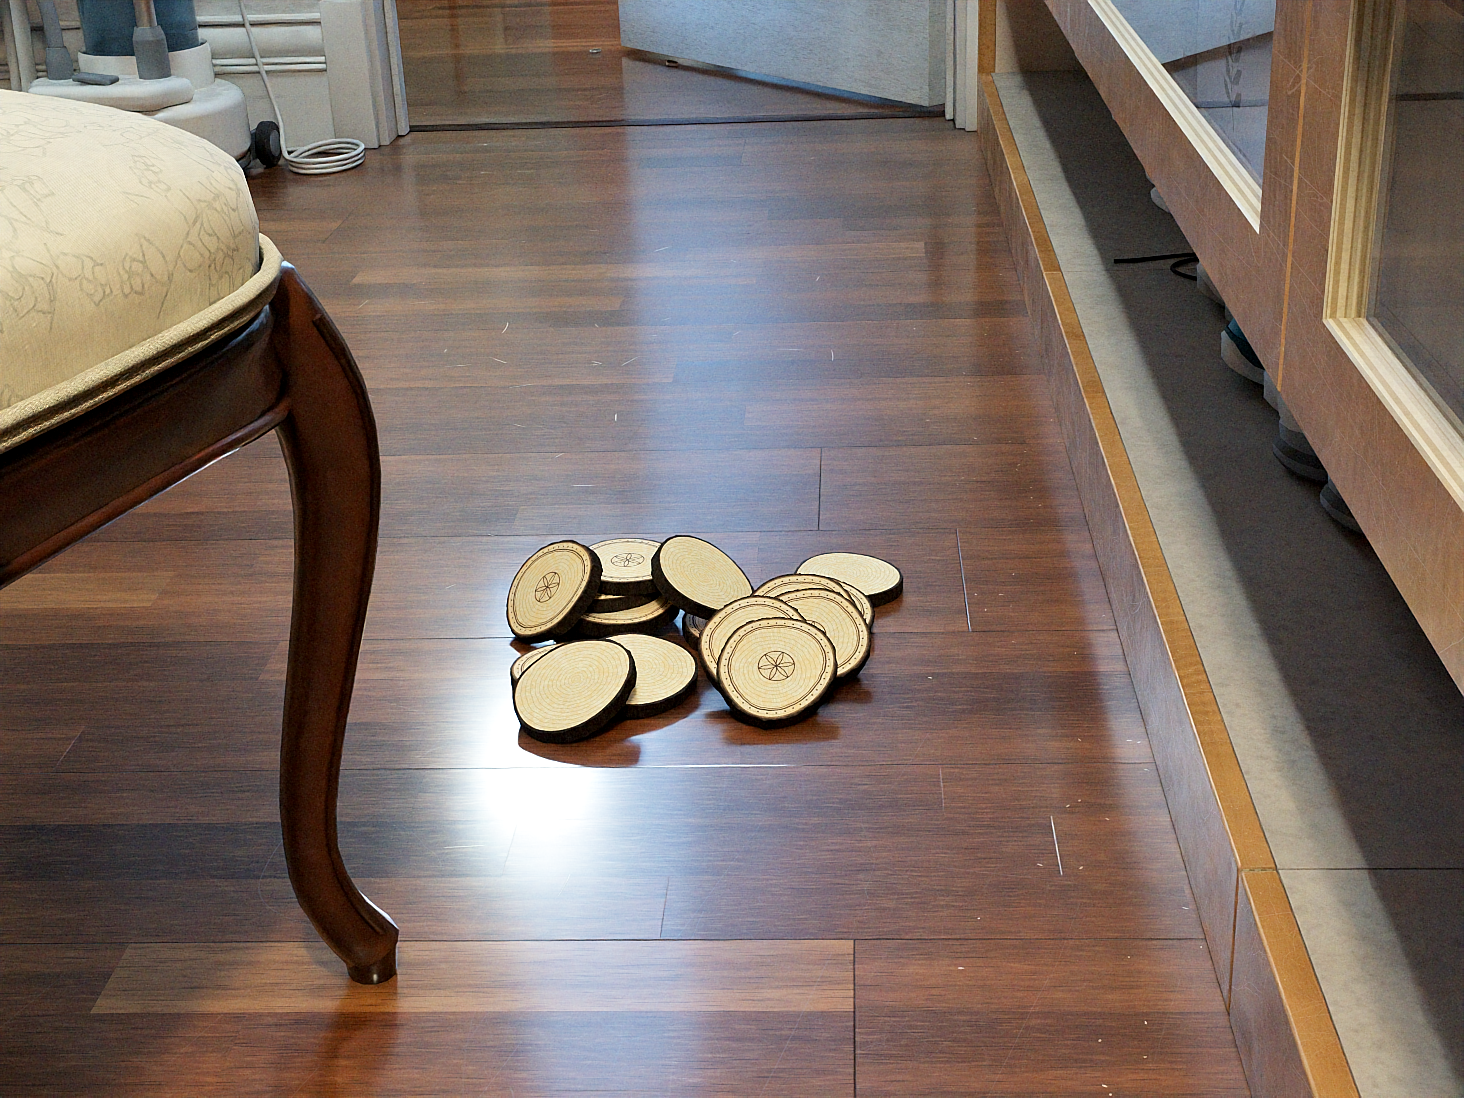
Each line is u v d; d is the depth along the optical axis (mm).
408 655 1350
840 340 1953
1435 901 891
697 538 1388
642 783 1179
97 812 1175
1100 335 1661
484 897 1075
